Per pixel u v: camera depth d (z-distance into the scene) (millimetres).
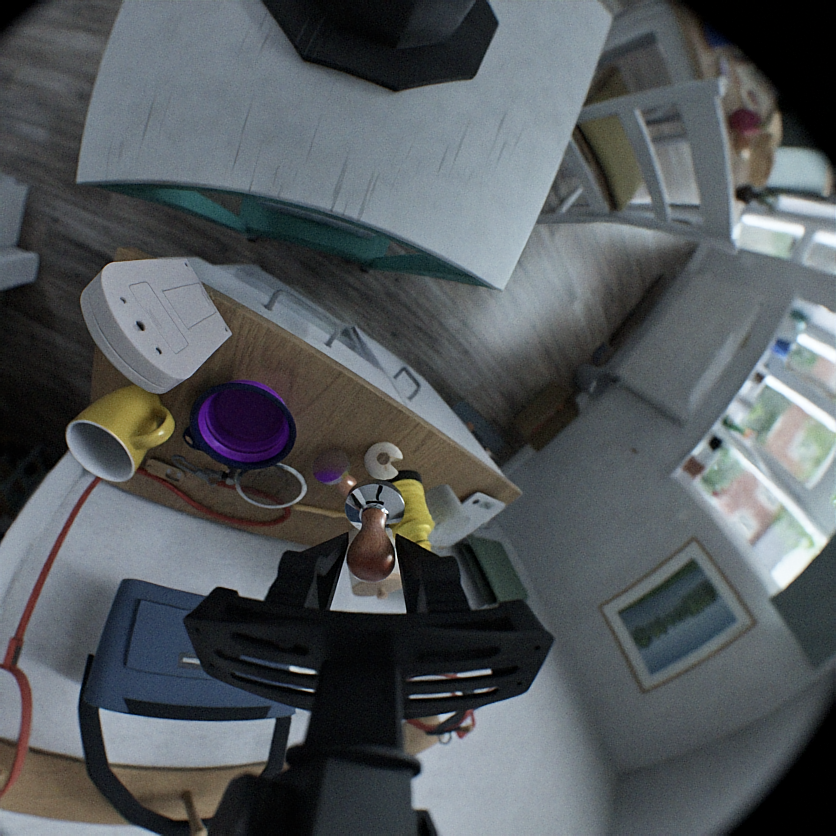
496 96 96
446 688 67
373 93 100
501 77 80
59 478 268
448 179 159
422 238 196
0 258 279
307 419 333
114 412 186
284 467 347
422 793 209
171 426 221
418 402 546
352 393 320
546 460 1596
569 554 1207
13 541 159
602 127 211
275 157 131
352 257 670
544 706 526
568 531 1275
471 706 67
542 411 1384
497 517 1742
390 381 522
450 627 80
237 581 408
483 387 1335
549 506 1451
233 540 466
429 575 105
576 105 84
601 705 587
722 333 591
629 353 1235
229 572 411
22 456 830
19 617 118
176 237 637
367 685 59
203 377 267
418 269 379
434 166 150
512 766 295
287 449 300
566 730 451
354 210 173
